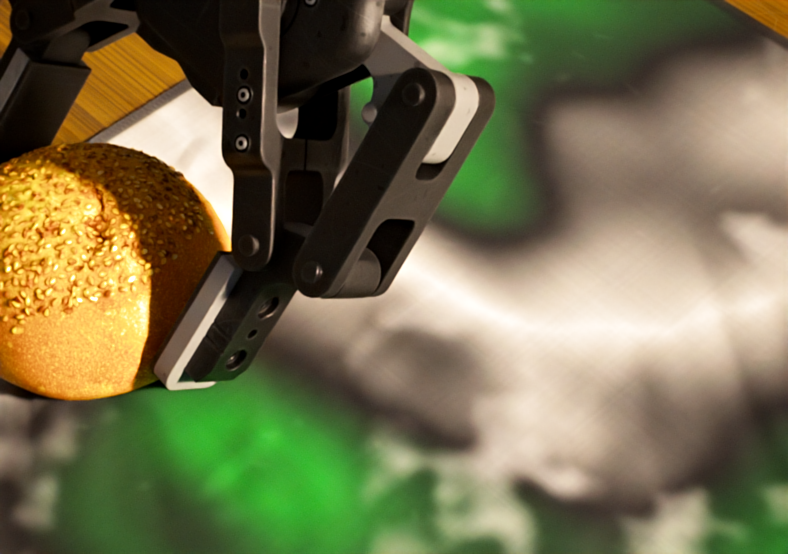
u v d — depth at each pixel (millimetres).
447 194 537
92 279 476
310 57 450
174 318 482
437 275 518
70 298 475
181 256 486
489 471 476
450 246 524
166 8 475
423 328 506
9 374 484
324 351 502
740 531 462
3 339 480
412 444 482
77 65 515
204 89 469
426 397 491
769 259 518
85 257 479
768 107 556
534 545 461
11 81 505
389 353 501
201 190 541
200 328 469
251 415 489
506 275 517
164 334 481
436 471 476
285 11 454
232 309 468
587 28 580
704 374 493
